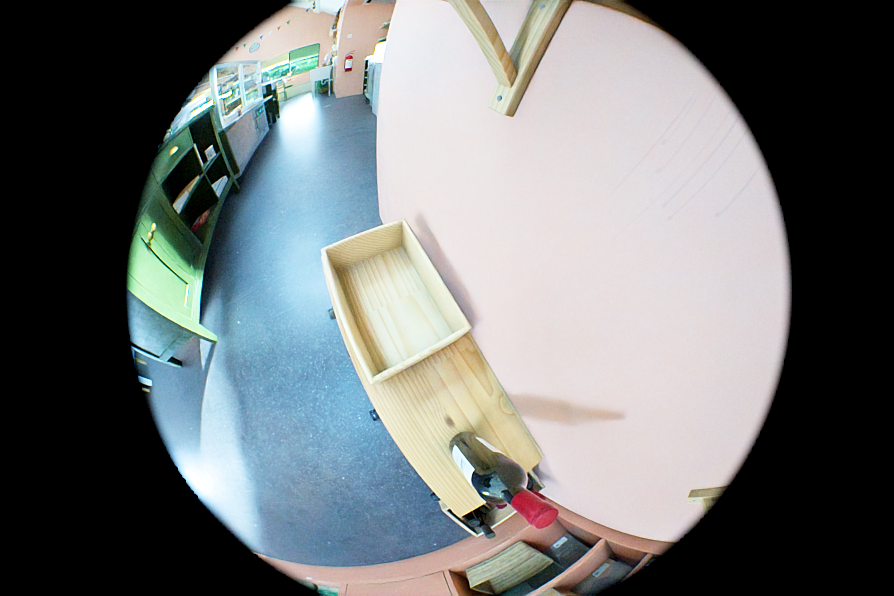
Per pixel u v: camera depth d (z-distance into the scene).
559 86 0.088
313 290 0.698
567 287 0.189
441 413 0.366
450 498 0.270
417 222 0.497
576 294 0.181
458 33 0.099
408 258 0.497
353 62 1.470
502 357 0.375
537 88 0.104
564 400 0.247
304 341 0.603
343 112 1.627
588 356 0.188
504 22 0.057
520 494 0.126
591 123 0.091
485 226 0.270
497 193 0.222
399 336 0.409
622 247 0.121
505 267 0.269
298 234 0.778
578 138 0.109
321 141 1.196
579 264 0.166
